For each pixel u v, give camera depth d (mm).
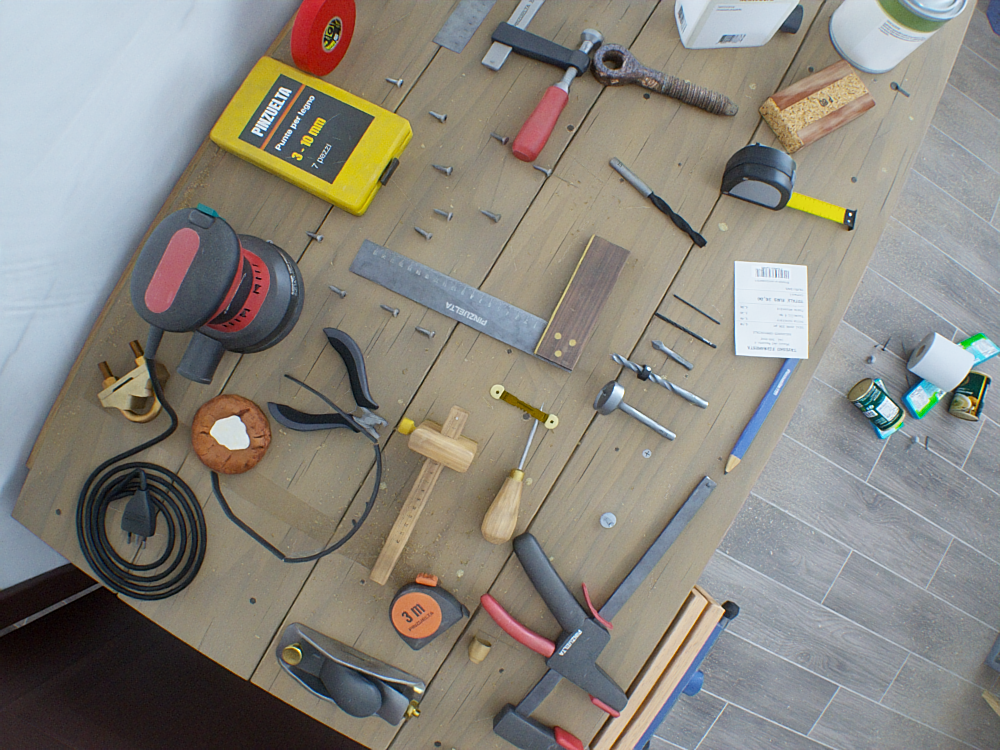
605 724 565
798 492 1361
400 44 581
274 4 578
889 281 1383
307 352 568
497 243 573
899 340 1376
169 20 462
